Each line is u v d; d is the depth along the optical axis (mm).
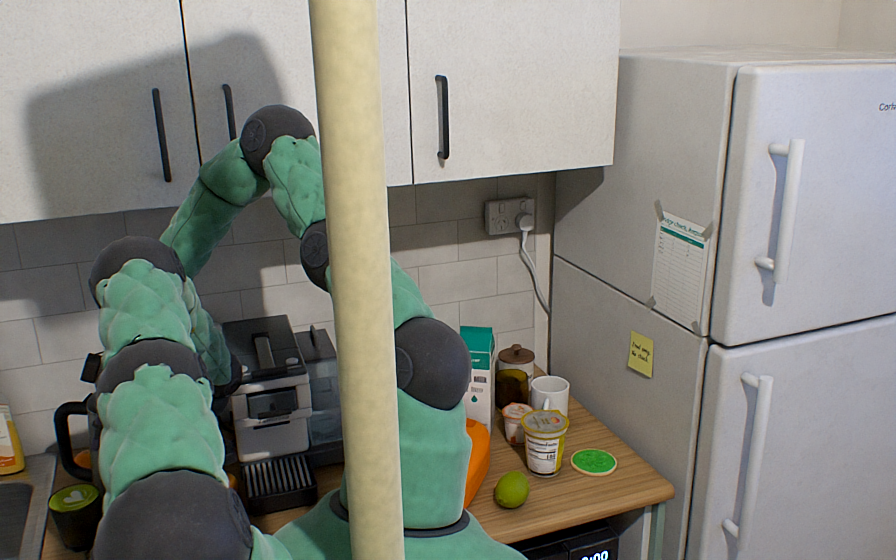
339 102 573
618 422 1632
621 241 1523
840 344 1364
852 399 1426
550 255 1866
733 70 1175
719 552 1423
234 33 1154
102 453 628
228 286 1596
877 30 1857
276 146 969
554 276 1820
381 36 1234
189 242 1077
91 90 1108
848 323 1381
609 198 1543
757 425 1271
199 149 1272
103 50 1097
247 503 1343
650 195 1409
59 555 1260
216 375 1124
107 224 1473
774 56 1319
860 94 1200
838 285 1315
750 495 1315
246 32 1160
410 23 1244
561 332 1826
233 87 1177
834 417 1422
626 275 1522
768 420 1357
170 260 851
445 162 1340
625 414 1600
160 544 535
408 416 823
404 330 851
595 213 1602
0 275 1430
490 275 1814
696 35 1821
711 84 1213
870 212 1289
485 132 1350
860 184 1260
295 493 1360
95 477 1332
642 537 1487
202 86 1161
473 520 892
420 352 828
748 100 1140
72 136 1117
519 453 1539
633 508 1397
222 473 646
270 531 1320
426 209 1701
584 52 1371
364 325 635
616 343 1594
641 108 1399
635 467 1485
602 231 1586
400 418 825
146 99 1139
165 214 1506
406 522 817
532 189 1782
